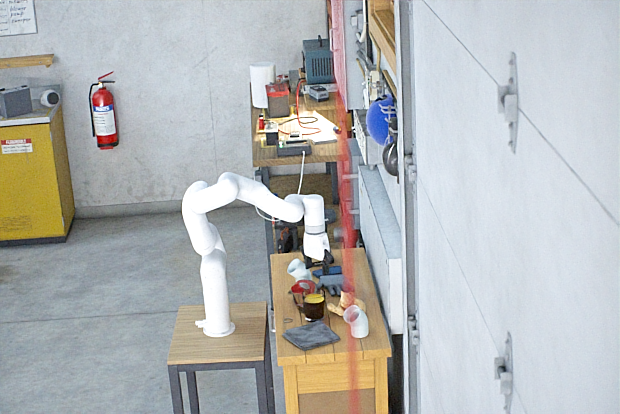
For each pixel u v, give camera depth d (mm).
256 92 6664
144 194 7593
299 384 3856
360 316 3823
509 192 1945
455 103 2427
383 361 3841
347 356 3783
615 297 1365
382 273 4051
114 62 7240
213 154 7522
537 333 1802
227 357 4055
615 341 1375
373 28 4344
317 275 4348
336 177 6921
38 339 5938
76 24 7127
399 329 3951
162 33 7192
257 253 6898
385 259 3907
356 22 4789
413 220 3320
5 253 7111
